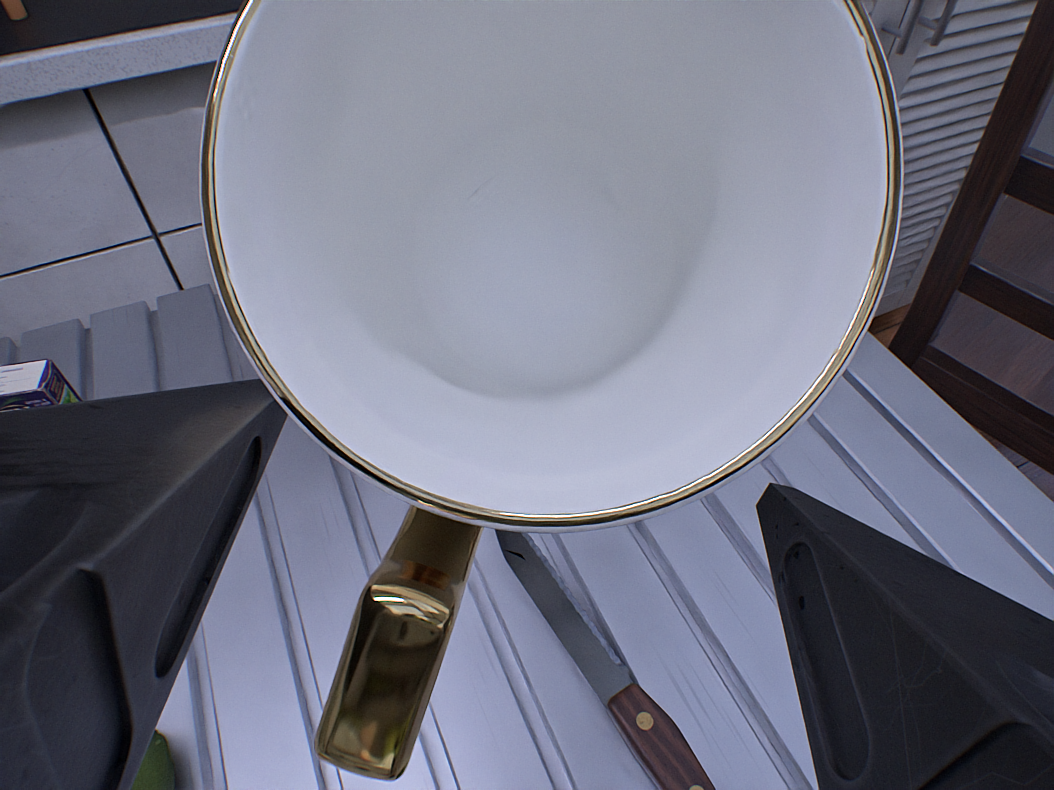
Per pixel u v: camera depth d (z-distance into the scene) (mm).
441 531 95
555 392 160
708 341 123
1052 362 857
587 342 178
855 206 86
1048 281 962
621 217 175
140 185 613
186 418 74
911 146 1089
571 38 121
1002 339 883
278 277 92
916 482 430
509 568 393
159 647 64
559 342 180
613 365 165
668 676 353
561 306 181
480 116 148
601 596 381
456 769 324
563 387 164
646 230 171
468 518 87
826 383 84
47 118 544
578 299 180
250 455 84
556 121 157
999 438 863
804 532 90
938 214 1275
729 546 401
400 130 130
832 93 86
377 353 117
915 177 1158
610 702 331
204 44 537
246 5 81
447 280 175
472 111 145
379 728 77
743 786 319
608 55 124
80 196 597
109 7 545
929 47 949
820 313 88
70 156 571
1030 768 53
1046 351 870
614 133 154
